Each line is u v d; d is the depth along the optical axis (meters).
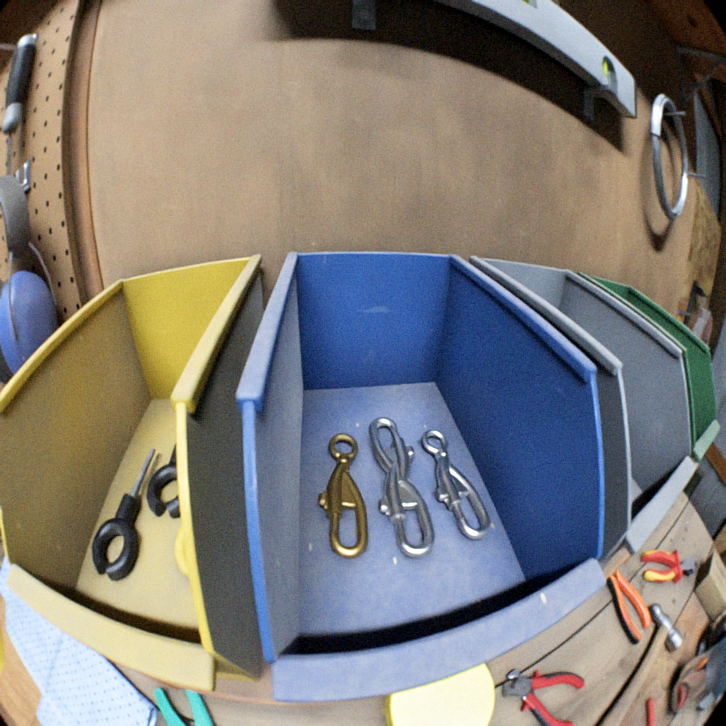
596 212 0.248
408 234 0.243
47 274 0.151
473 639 0.072
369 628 0.123
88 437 0.148
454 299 0.245
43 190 0.129
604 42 0.137
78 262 0.190
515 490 0.157
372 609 0.131
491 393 0.190
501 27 0.147
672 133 0.178
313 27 0.152
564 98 0.186
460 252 0.256
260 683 0.096
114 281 0.212
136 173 0.176
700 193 0.346
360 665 0.069
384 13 0.151
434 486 0.198
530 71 0.175
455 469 0.199
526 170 0.224
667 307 0.347
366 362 0.280
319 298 0.246
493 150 0.214
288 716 0.183
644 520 0.088
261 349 0.103
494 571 0.143
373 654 0.072
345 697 0.060
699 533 0.209
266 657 0.066
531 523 0.137
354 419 0.255
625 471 0.094
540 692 0.172
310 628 0.121
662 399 0.145
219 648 0.069
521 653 0.220
